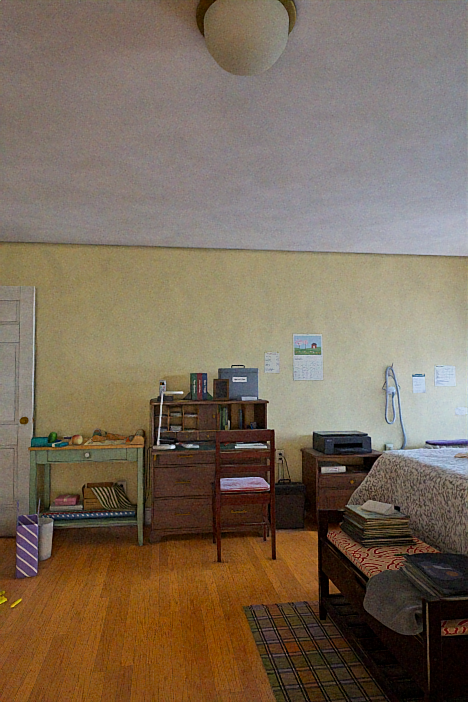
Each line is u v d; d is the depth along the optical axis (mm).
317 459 4158
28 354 4092
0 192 3163
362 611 2087
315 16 1631
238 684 2085
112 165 2770
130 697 2004
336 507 4167
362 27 1684
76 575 3242
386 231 4069
